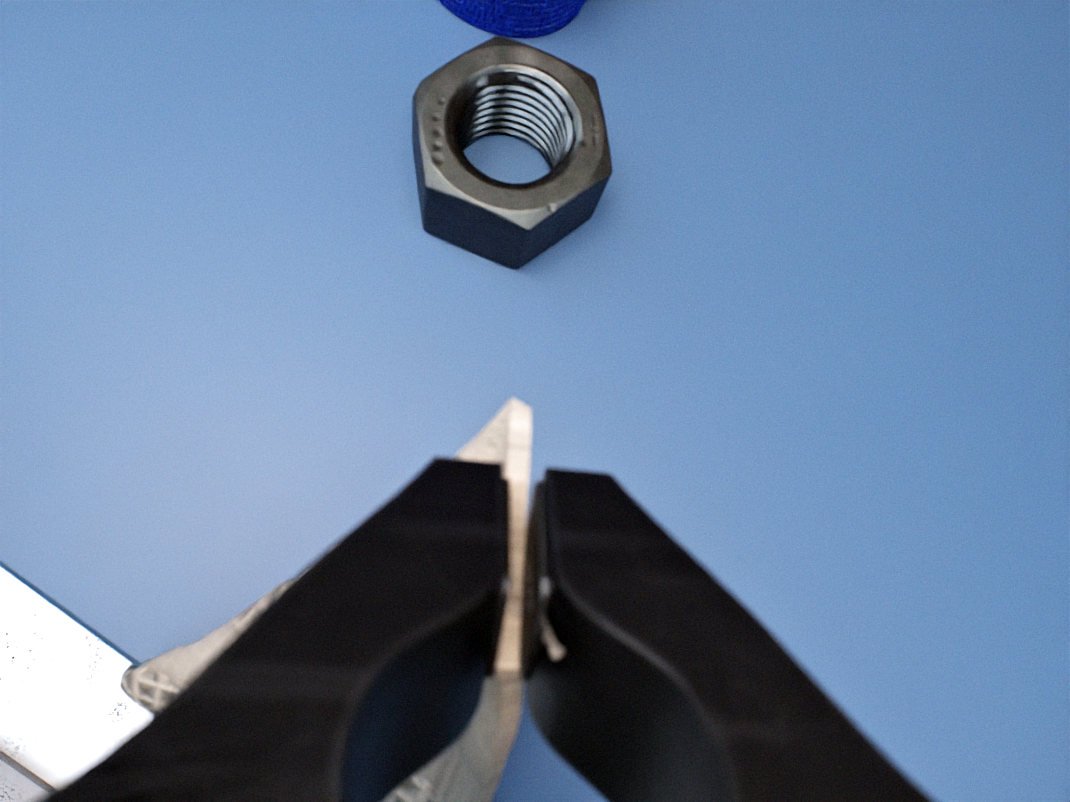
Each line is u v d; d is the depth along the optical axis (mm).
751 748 78
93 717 462
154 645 209
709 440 241
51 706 460
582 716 96
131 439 220
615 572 96
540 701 102
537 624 99
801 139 268
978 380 257
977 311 262
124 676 205
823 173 266
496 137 253
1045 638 241
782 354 250
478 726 138
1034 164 278
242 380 227
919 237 265
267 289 233
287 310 233
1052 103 284
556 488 108
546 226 226
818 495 242
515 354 239
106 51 243
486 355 238
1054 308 266
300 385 229
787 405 247
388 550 94
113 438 219
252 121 244
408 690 87
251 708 74
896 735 229
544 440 234
